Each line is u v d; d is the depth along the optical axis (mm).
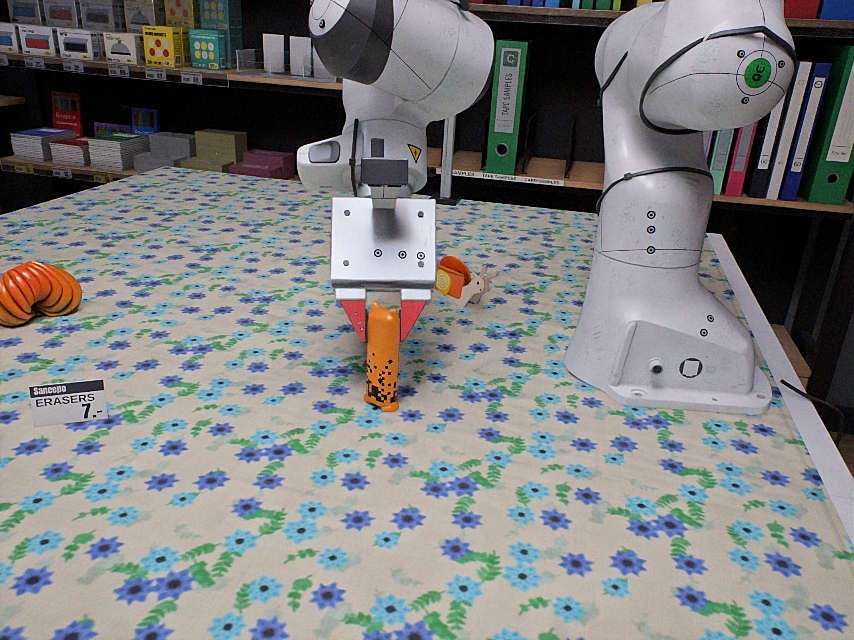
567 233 1376
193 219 1318
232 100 2198
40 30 2028
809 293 2018
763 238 2082
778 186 1738
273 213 1389
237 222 1317
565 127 2090
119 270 1049
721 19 601
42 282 854
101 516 551
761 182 1743
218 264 1098
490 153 1855
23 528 535
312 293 1008
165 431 664
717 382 768
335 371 793
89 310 910
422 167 726
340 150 711
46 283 857
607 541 557
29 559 507
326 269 1105
